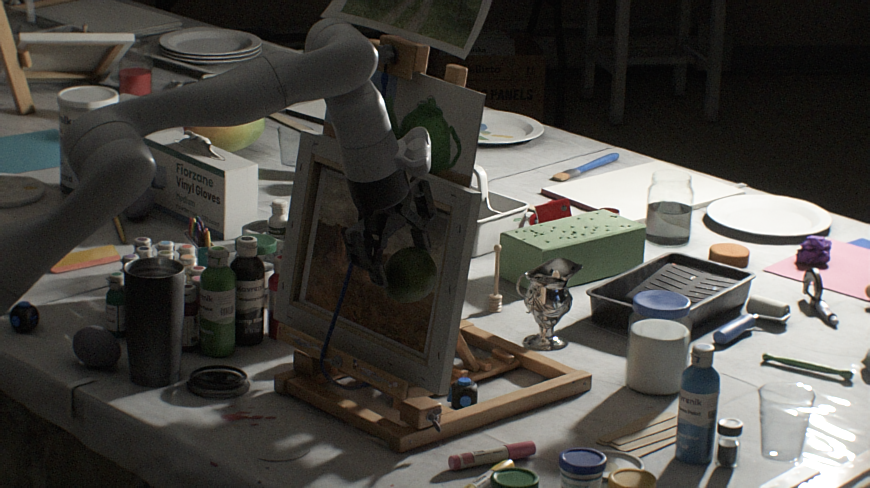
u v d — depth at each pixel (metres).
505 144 4.522
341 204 3.240
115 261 3.811
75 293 3.662
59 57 4.704
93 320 3.555
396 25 3.131
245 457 3.101
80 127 2.730
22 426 3.848
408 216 2.974
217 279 3.392
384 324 3.179
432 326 3.097
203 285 3.403
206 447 3.126
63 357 3.407
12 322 3.483
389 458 3.117
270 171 4.308
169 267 3.332
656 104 7.534
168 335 3.290
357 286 3.218
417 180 2.991
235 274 3.419
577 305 3.698
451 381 3.343
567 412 3.288
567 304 3.494
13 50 4.533
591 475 2.941
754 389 3.391
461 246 3.051
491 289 3.753
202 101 2.769
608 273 3.821
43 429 3.887
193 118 2.781
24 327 3.482
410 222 2.994
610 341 3.554
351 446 3.150
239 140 4.354
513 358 3.414
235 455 3.106
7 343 3.450
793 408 3.327
